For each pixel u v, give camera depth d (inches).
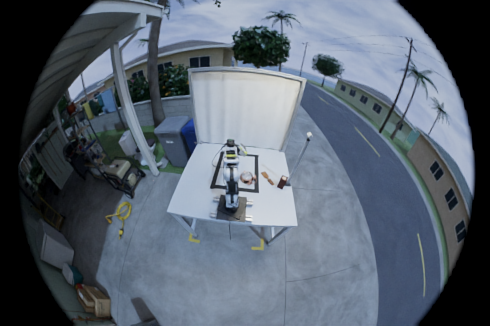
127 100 41.35
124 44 21.17
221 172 47.04
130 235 51.70
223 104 44.19
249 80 37.01
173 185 79.34
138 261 43.61
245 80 37.06
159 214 64.59
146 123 130.84
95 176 67.38
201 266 50.13
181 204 36.96
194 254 53.61
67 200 44.12
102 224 49.01
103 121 116.79
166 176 83.60
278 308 37.84
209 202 38.61
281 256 56.50
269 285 46.33
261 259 55.29
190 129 63.38
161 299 33.82
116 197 65.13
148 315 24.64
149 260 46.00
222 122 50.14
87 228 41.54
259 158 53.79
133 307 24.24
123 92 36.63
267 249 58.91
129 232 52.66
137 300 28.36
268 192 42.94
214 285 44.67
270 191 43.27
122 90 35.47
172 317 28.52
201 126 51.82
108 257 37.39
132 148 73.83
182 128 63.83
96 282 21.70
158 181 79.94
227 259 54.15
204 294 40.85
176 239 57.09
